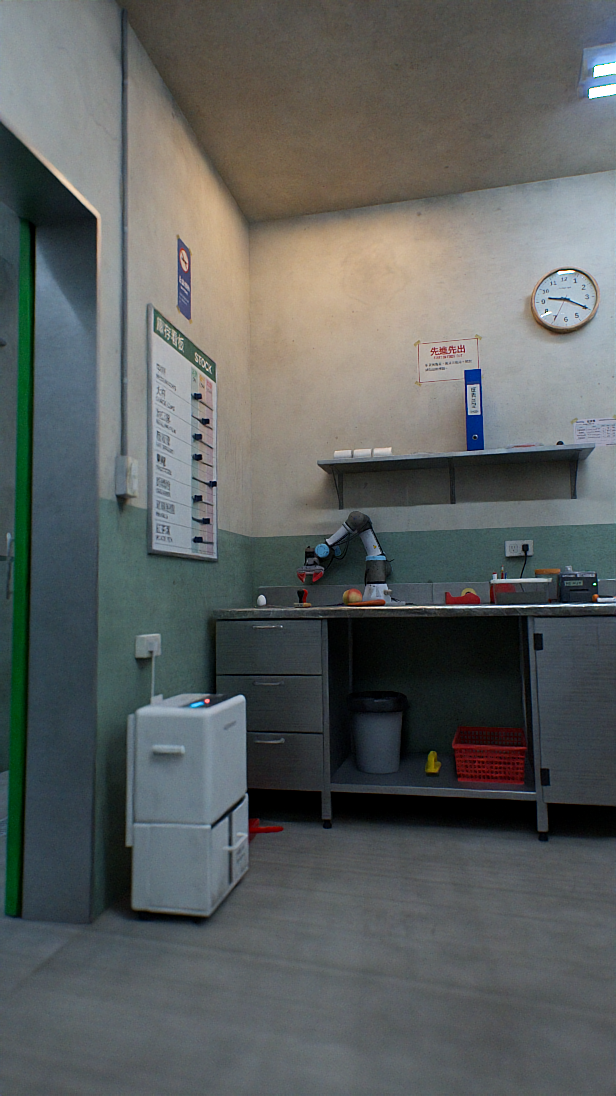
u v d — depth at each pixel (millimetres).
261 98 2763
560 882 2171
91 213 2105
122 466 2179
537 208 3337
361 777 2796
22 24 1815
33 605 2068
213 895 1936
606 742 2488
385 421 3412
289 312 3569
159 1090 1289
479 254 3379
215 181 3185
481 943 1799
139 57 2473
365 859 2381
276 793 3204
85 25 2122
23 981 1666
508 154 3140
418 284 3433
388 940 1821
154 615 2411
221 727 2042
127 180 2300
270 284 3605
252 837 2594
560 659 2545
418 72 2645
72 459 2080
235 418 3330
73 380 2102
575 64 2626
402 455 3116
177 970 1696
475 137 3020
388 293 3463
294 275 3580
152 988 1621
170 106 2720
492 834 2610
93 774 1988
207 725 1957
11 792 2021
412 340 3416
